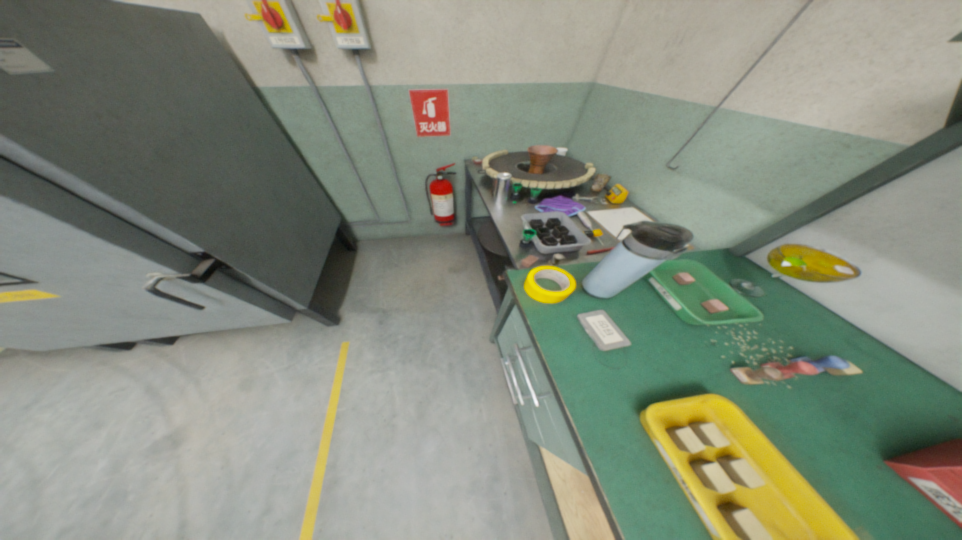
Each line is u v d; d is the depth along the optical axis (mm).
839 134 479
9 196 370
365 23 838
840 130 477
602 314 494
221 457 897
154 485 840
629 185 1004
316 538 751
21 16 387
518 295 547
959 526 286
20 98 373
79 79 442
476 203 1696
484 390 1074
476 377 1116
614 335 458
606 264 456
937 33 376
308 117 1070
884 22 415
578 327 486
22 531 760
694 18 684
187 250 613
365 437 944
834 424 363
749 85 595
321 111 1056
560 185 979
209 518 782
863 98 447
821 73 488
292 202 1047
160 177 549
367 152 1252
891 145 428
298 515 788
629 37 893
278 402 1036
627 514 292
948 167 377
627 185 1014
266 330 1296
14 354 1192
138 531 761
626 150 990
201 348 1218
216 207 677
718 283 534
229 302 754
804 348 454
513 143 1325
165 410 1012
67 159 411
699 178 740
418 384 1092
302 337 1265
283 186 1002
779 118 555
